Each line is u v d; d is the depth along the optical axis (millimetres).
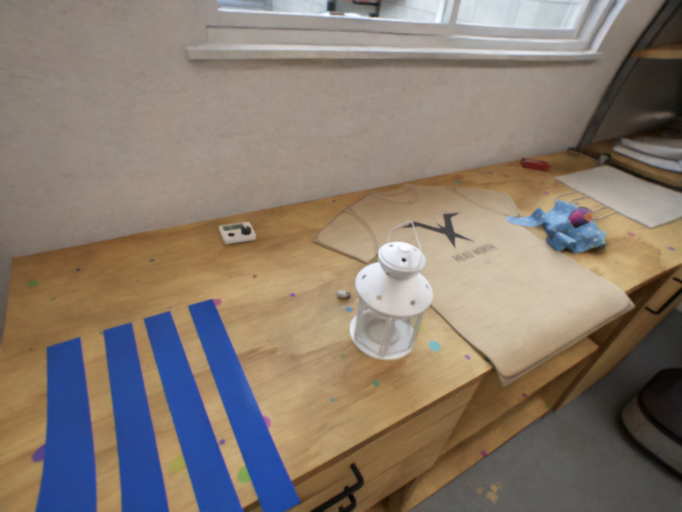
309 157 1076
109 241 886
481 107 1328
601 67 1562
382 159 1226
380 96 1084
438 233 1068
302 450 564
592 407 1752
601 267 1036
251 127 939
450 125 1299
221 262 873
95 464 517
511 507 1378
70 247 854
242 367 663
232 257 891
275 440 571
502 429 1517
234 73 847
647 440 1561
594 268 1028
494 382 1200
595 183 1492
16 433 545
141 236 914
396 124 1173
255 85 886
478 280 922
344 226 1042
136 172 859
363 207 1137
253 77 874
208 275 834
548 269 991
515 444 1569
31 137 728
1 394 585
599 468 1535
